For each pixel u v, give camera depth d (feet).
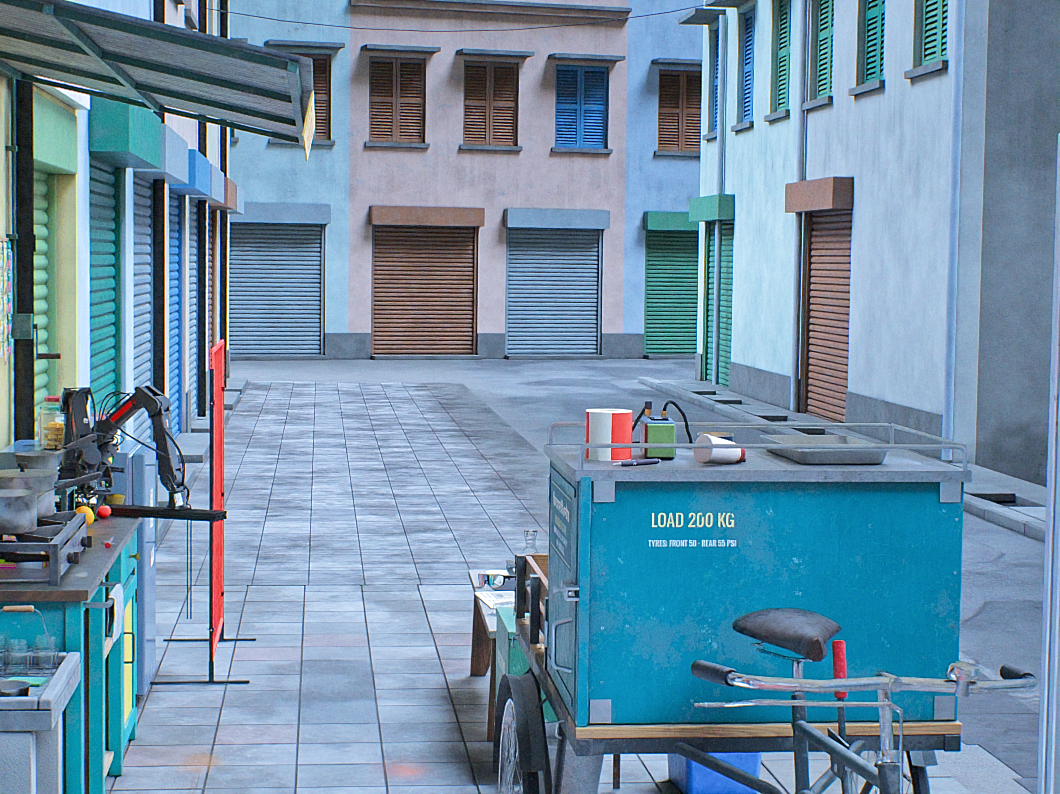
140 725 24.465
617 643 13.606
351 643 29.827
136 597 23.563
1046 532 5.204
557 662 14.668
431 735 24.129
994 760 23.270
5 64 24.632
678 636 13.646
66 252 33.895
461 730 24.446
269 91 19.450
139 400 23.168
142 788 21.572
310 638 30.163
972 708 25.939
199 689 26.537
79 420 22.778
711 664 10.997
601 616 13.581
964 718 25.357
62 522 19.506
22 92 26.392
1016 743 24.062
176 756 22.960
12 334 26.398
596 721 13.624
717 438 13.892
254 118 24.623
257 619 31.679
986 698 26.555
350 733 24.182
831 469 13.739
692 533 13.604
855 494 13.702
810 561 13.703
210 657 26.842
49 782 17.974
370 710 25.428
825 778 13.141
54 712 16.372
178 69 19.346
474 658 27.550
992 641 30.634
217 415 28.320
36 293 32.333
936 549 13.789
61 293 33.936
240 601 33.330
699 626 13.656
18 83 26.384
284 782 21.905
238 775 22.170
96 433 22.684
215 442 27.855
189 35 15.909
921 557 13.782
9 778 16.237
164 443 23.031
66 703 17.152
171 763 22.636
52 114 30.583
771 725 13.704
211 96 22.349
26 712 16.197
